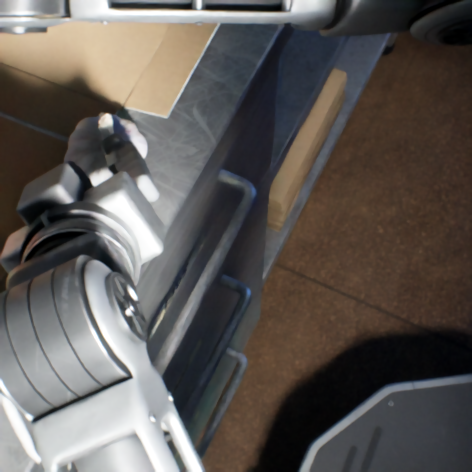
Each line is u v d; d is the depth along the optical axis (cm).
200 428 139.6
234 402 159.9
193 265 91.4
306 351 163.7
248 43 80.7
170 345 78.9
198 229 87.3
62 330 46.1
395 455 130.1
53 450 47.3
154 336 88.4
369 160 179.5
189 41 79.7
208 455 156.2
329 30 68.5
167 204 74.2
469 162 179.4
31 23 59.8
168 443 99.3
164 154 76.1
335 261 170.8
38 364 46.4
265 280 154.0
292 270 170.0
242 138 88.7
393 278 169.5
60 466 47.8
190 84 78.9
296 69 127.7
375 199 176.0
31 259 53.2
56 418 47.8
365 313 166.7
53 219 55.2
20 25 59.8
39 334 46.3
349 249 171.8
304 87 126.6
